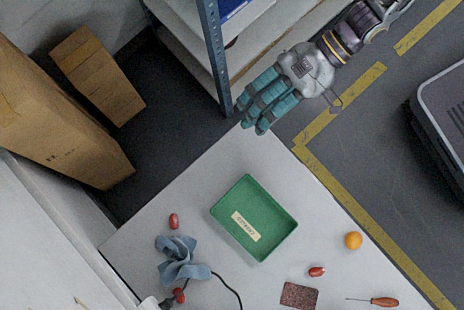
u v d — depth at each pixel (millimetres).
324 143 2612
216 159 1829
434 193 2563
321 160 2601
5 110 1375
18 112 1409
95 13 2191
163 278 1742
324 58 1420
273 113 1448
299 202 1801
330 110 1453
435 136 2364
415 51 2657
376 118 2619
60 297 1213
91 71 2009
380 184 2577
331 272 1768
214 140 2631
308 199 1802
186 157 2625
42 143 1670
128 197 2608
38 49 2099
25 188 1651
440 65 2644
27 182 1657
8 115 1385
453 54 2649
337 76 2653
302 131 2622
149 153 2633
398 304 1726
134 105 2546
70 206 2004
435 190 2565
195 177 1823
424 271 2517
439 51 2653
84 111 2250
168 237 1800
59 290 1241
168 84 2675
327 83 1438
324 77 1434
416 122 2490
